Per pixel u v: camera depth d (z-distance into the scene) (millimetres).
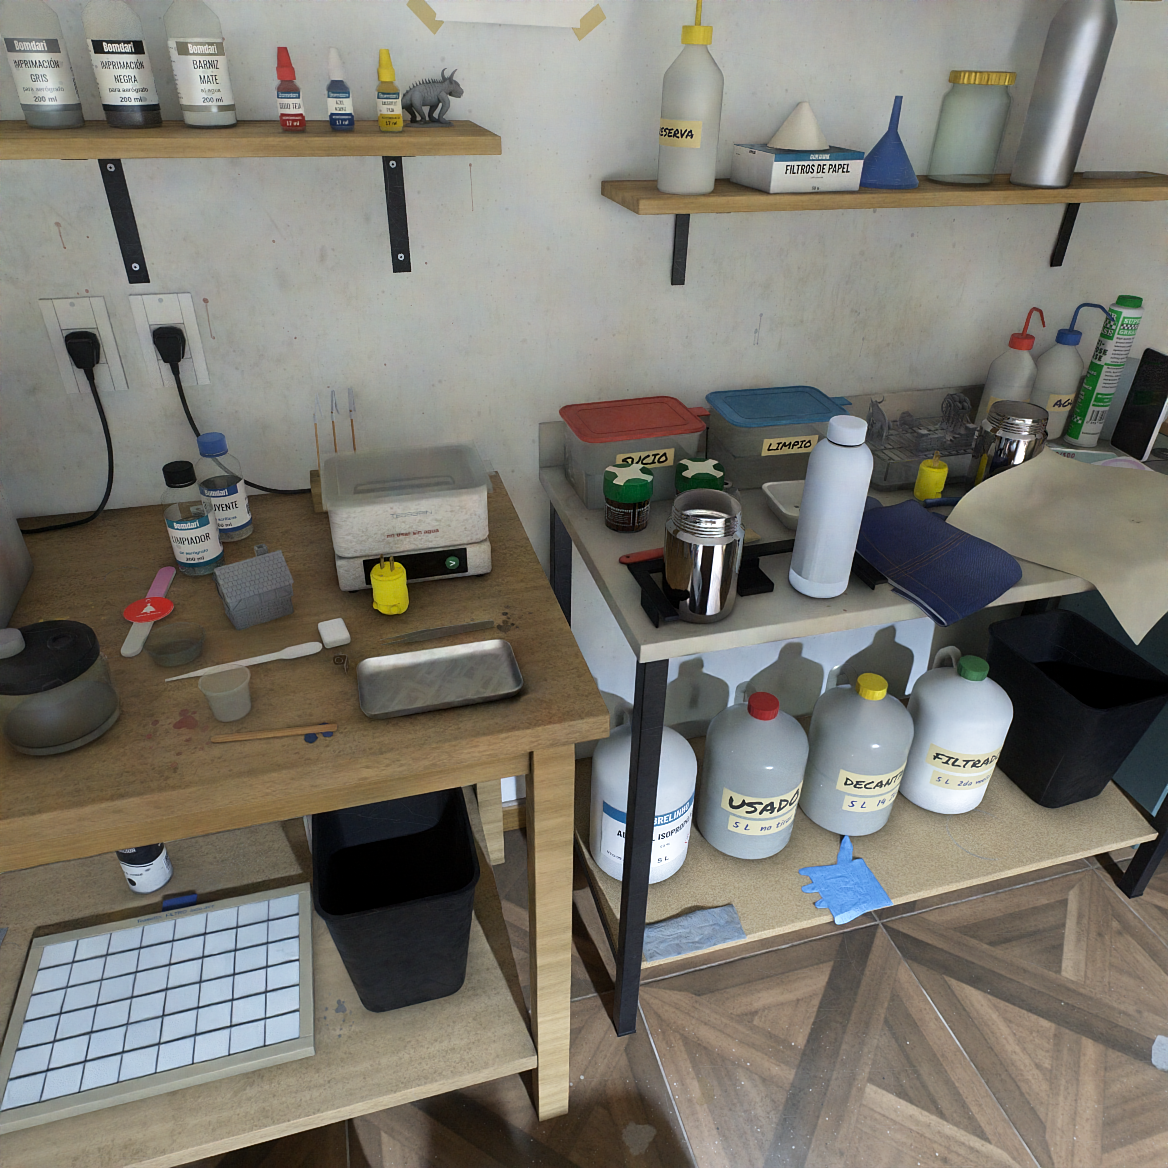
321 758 787
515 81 1065
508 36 1039
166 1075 1131
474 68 1046
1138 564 1110
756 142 1184
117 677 878
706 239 1235
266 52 982
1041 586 1073
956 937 1560
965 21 1176
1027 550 1129
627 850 1175
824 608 1013
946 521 1179
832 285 1328
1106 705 1617
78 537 1116
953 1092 1329
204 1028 1187
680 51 1099
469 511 996
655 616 967
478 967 1293
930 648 1831
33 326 1060
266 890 1400
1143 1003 1459
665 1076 1341
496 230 1150
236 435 1197
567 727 839
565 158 1127
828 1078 1343
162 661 902
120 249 1040
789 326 1344
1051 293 1446
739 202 1055
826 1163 1241
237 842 1481
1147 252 1456
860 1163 1242
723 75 1128
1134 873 1619
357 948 1112
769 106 1164
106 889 1395
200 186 1032
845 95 1184
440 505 982
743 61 1125
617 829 1373
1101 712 1423
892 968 1505
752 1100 1313
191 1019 1197
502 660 912
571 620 1527
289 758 786
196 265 1074
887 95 1200
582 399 1312
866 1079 1343
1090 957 1531
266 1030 1186
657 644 948
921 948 1539
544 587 1038
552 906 1021
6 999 1235
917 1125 1287
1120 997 1468
